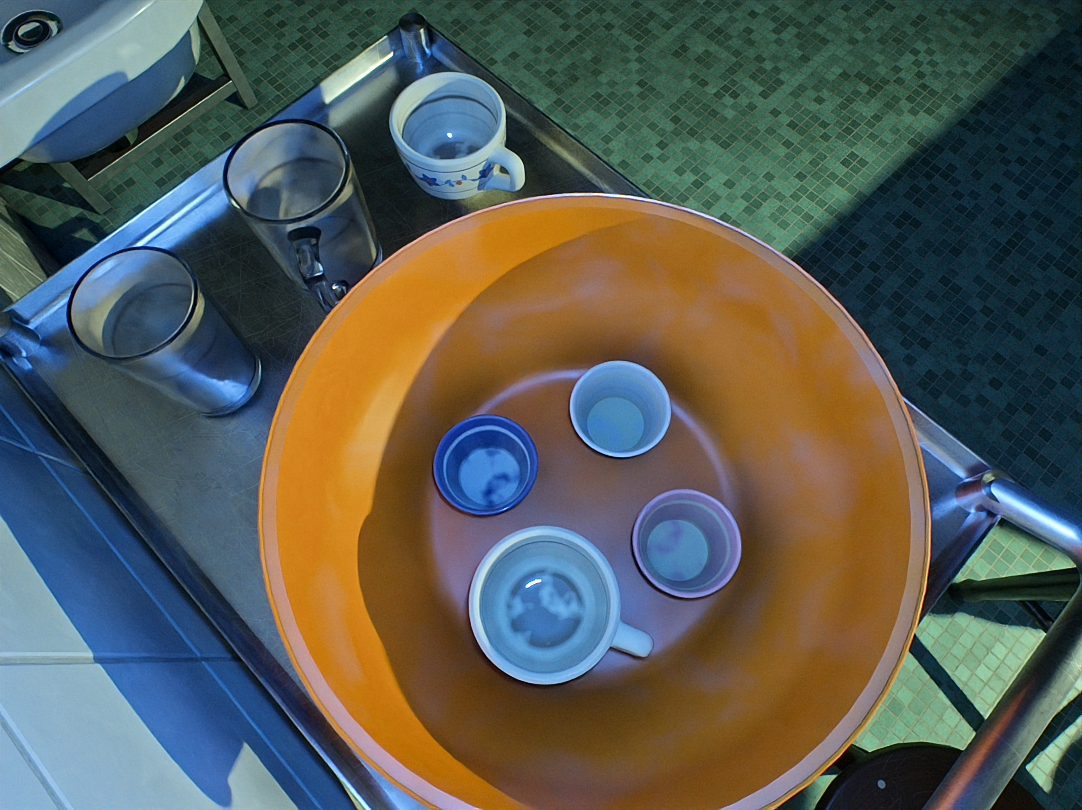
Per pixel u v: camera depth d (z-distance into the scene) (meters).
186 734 0.368
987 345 1.409
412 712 0.367
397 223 0.551
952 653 1.212
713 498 0.430
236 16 1.717
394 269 0.403
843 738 0.318
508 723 0.390
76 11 0.786
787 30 1.693
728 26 1.699
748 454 0.465
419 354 0.453
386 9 1.722
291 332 0.519
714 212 1.519
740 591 0.442
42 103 0.592
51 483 0.485
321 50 1.679
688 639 0.440
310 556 0.377
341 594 0.390
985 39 1.681
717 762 0.351
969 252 1.482
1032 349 1.406
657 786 0.346
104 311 0.424
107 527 0.507
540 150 0.574
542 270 0.457
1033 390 1.376
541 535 0.398
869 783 0.746
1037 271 1.466
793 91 1.630
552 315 0.478
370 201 0.558
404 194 0.560
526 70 1.655
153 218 0.540
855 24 1.699
